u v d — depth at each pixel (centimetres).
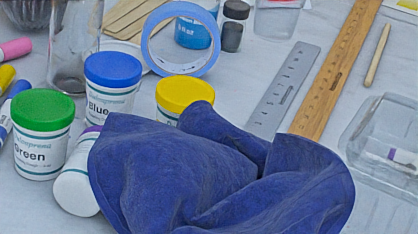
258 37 115.6
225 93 101.5
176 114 84.2
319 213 67.3
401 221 85.1
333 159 71.3
